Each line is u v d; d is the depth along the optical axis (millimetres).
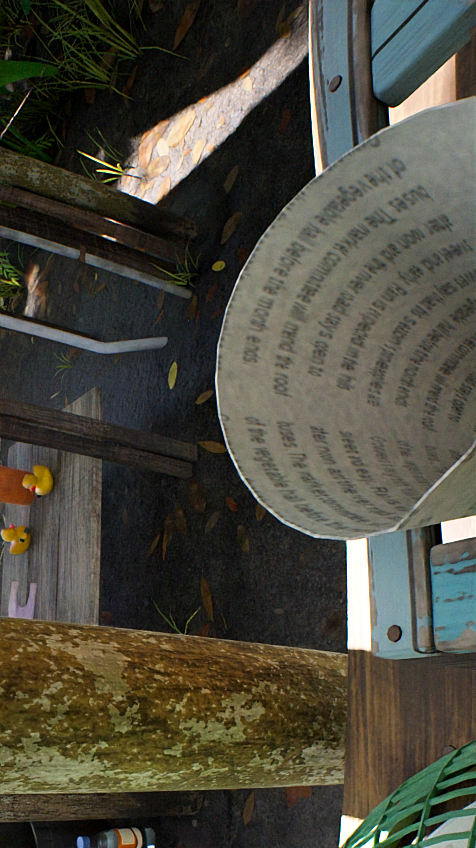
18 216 1656
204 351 1742
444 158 115
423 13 172
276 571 1500
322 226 141
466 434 173
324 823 1333
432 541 176
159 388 1927
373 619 189
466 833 174
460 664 197
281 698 343
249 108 1557
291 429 164
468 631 161
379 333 161
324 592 1371
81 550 1750
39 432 1609
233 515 1635
